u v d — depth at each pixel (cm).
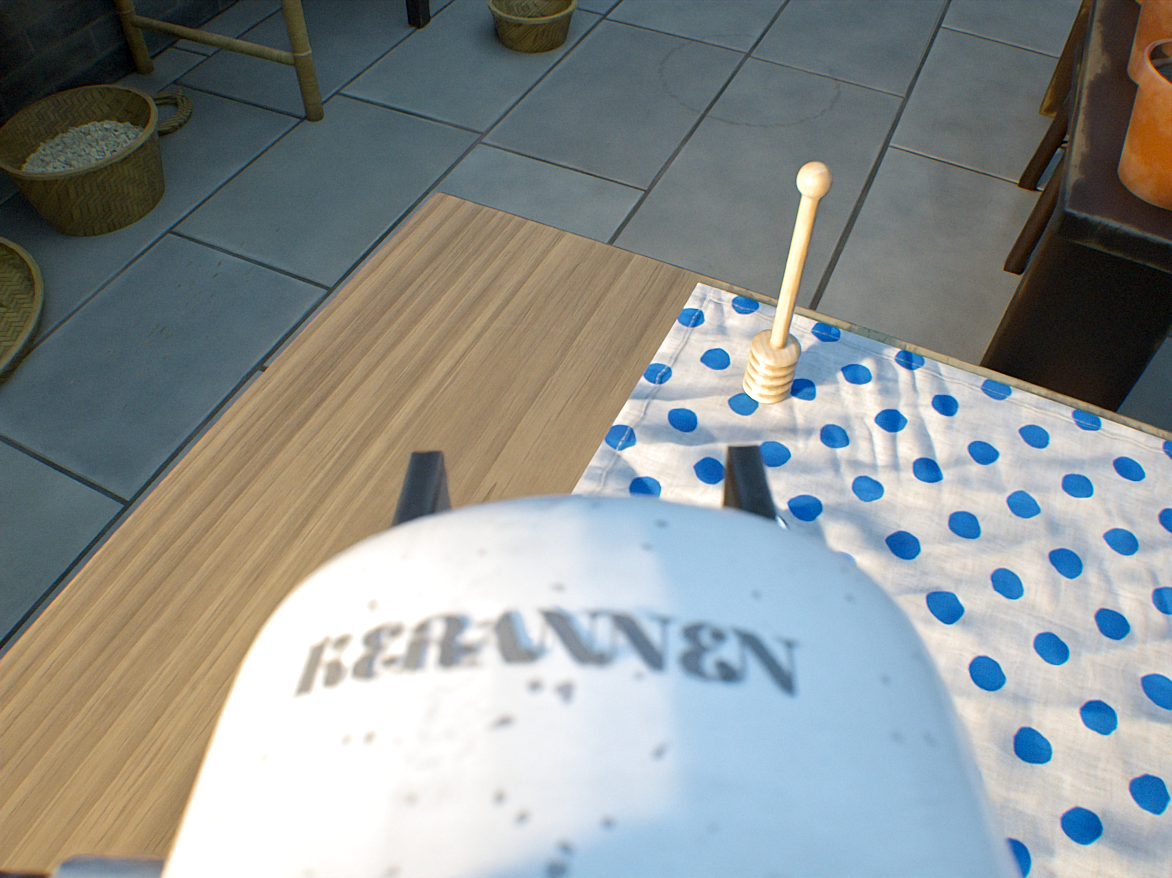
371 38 202.7
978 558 33.6
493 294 42.6
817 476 35.9
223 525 34.3
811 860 5.7
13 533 117.9
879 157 175.9
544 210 162.6
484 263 44.0
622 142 176.6
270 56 173.4
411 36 203.2
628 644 7.1
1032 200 167.7
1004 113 187.3
